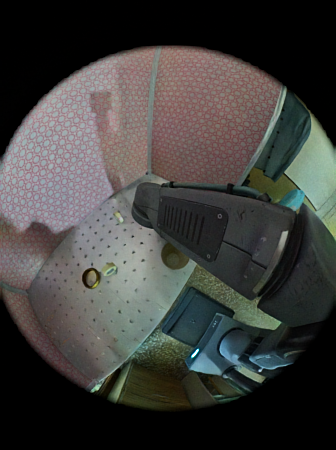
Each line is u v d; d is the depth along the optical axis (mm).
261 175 576
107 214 477
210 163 435
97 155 328
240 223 60
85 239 395
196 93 212
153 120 394
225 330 302
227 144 327
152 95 268
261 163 486
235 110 203
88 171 338
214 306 706
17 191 97
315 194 304
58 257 324
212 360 220
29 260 200
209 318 651
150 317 286
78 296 271
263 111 141
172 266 379
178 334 572
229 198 65
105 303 285
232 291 1002
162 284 352
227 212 67
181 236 108
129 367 388
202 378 395
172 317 688
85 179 347
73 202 348
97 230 426
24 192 128
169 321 669
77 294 274
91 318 242
